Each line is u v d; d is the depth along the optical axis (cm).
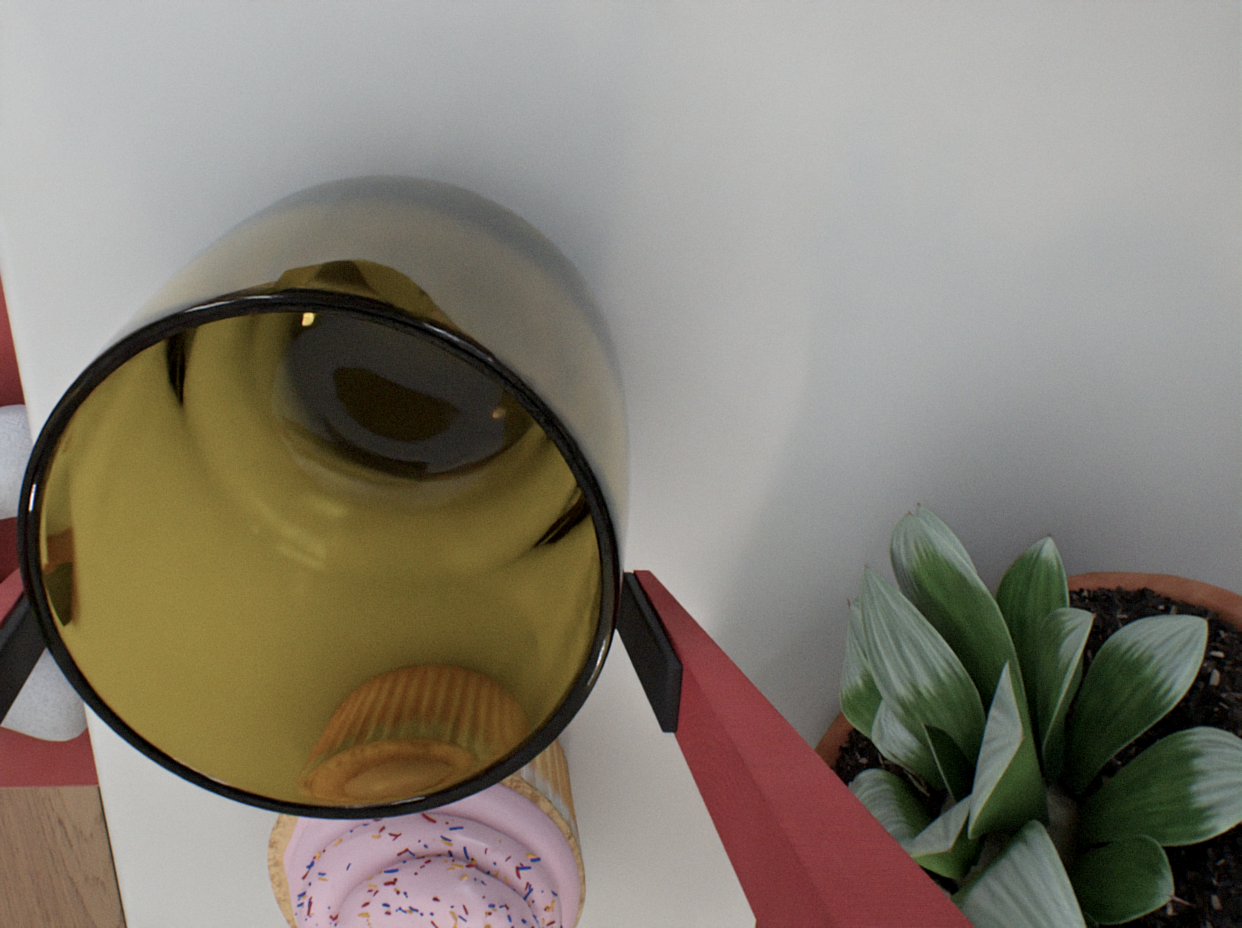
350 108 22.1
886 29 21.0
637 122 21.8
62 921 103.7
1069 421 23.3
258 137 22.4
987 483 23.9
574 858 23.7
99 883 101.9
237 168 22.6
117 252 23.4
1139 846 17.2
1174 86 21.0
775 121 21.7
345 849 22.4
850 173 21.9
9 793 99.1
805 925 11.3
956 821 17.5
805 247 22.4
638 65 21.5
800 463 24.0
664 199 22.3
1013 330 22.7
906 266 22.4
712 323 23.1
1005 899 15.8
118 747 27.6
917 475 23.9
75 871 101.6
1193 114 21.1
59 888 102.4
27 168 22.9
